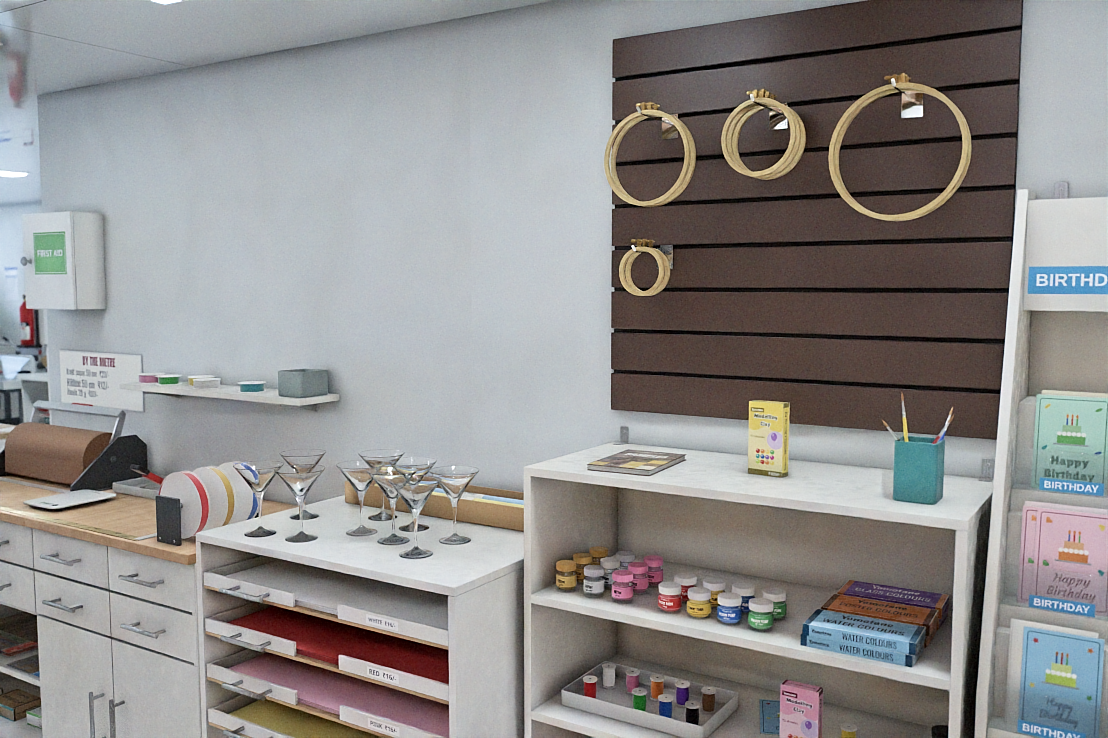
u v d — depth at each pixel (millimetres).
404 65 2701
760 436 1994
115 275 3477
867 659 1748
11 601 3009
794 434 2182
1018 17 1866
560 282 2482
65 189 3601
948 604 1965
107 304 3515
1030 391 1908
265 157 3023
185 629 2555
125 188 3409
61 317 3675
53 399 3744
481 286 2616
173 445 3372
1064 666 1630
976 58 1911
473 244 2620
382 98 2753
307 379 2834
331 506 2664
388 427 2832
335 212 2882
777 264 2156
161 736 2646
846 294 2080
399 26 2675
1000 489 1699
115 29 2706
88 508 3012
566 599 2080
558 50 2435
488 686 2068
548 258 2496
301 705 2238
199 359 3263
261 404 3116
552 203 2477
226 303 3170
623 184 2345
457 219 2643
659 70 2273
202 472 2698
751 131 2165
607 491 2379
